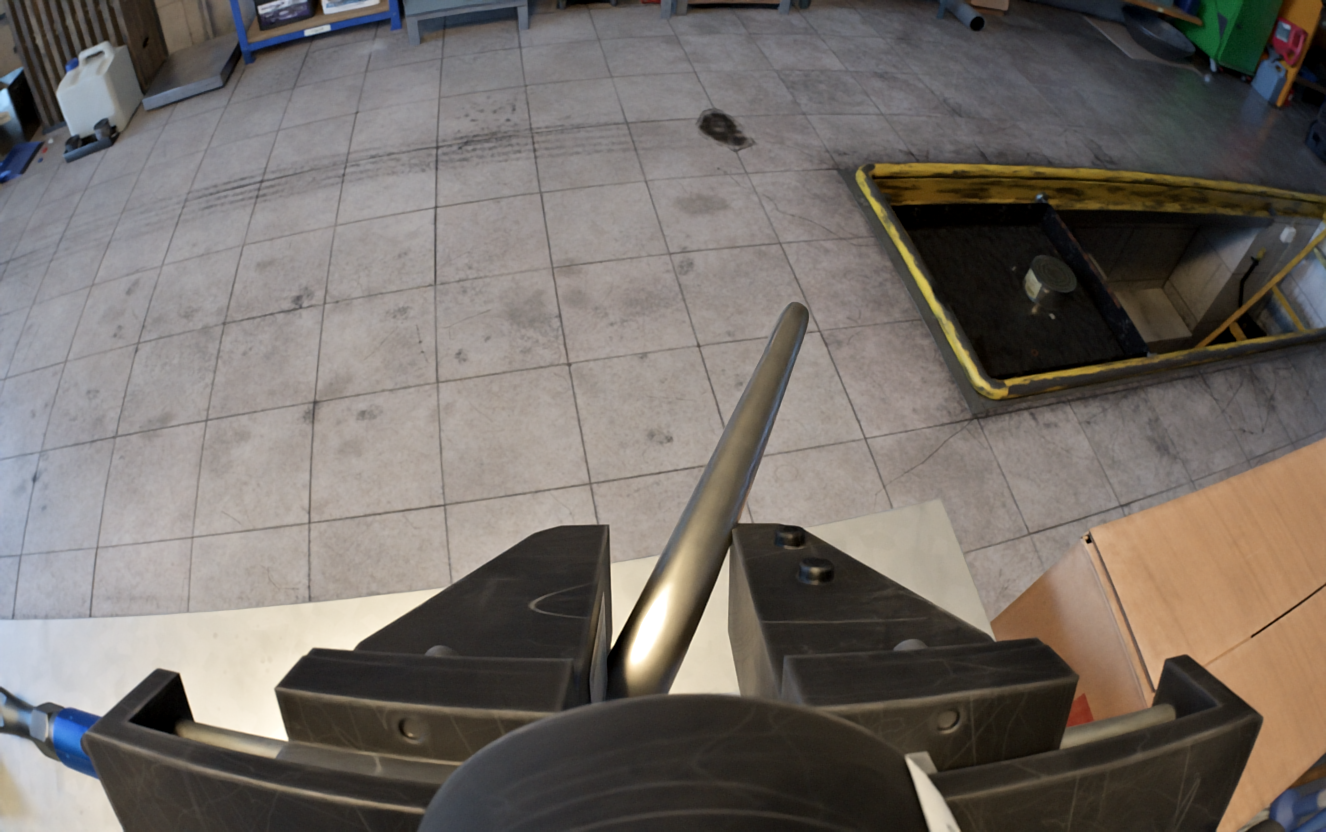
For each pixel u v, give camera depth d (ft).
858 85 7.858
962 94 8.037
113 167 6.709
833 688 0.256
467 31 8.234
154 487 4.451
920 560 1.488
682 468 4.844
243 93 7.490
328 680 0.251
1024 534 4.673
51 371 4.965
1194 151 8.270
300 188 6.350
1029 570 4.516
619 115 7.127
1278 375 5.801
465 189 6.351
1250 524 1.403
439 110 7.123
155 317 5.363
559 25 8.340
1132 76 9.447
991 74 8.509
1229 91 10.252
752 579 0.417
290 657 1.279
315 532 4.396
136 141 7.006
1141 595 1.298
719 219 6.255
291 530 4.387
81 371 4.985
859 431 5.084
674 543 0.488
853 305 5.770
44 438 4.576
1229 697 0.232
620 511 4.641
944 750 0.247
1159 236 9.923
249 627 1.303
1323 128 9.452
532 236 6.018
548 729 0.194
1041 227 7.314
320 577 4.225
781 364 0.584
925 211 6.935
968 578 1.466
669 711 0.191
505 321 5.472
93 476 4.437
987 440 5.107
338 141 6.799
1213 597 1.291
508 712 0.241
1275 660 1.189
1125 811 0.217
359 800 0.209
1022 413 5.265
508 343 5.354
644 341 5.431
